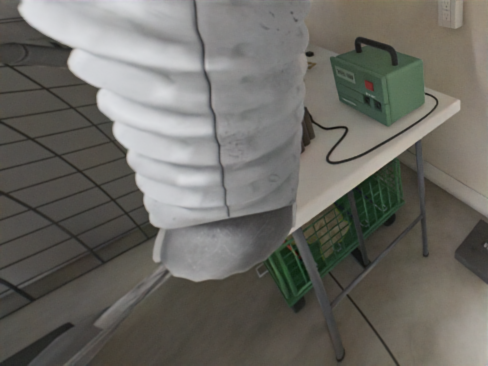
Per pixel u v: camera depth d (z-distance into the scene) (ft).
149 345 3.494
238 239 0.685
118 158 4.139
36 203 4.107
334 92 3.029
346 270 3.801
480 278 3.609
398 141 2.266
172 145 0.472
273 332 3.321
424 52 3.892
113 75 0.407
